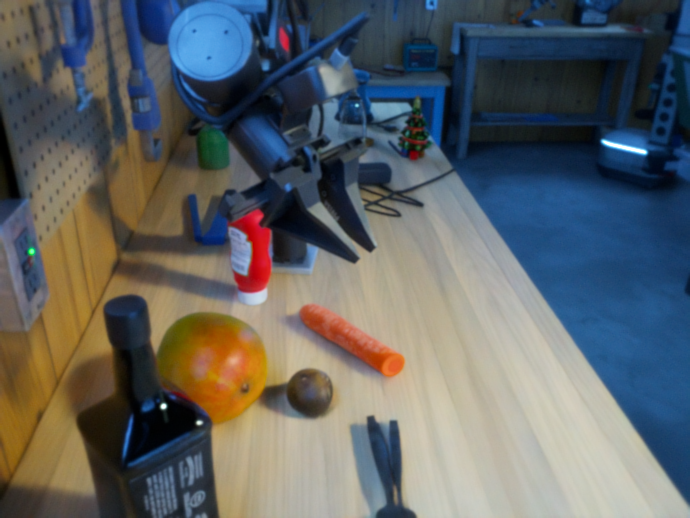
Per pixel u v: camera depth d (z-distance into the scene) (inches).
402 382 32.72
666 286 115.15
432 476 27.13
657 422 82.96
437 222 50.72
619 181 163.59
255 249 36.93
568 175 166.86
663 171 129.04
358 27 17.37
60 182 30.24
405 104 84.72
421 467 27.57
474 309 39.17
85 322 36.64
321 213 20.18
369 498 26.01
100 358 34.01
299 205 19.86
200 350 27.58
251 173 59.90
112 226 42.58
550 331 37.17
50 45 29.34
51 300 31.56
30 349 28.92
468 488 26.58
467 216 52.01
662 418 83.67
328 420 30.08
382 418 30.28
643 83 188.42
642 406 85.72
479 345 35.77
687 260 124.54
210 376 27.15
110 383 32.18
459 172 167.24
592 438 29.36
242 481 26.67
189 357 27.47
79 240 35.91
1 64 24.28
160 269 42.90
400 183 58.34
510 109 188.63
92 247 38.22
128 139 47.29
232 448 28.35
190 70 18.23
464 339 36.27
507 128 191.23
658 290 113.79
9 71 24.97
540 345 35.89
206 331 28.38
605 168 162.52
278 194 19.53
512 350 35.41
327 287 41.20
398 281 42.09
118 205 44.17
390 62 179.48
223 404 27.63
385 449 28.07
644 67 186.26
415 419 30.26
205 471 21.27
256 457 27.89
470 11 175.04
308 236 20.98
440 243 47.33
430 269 43.67
